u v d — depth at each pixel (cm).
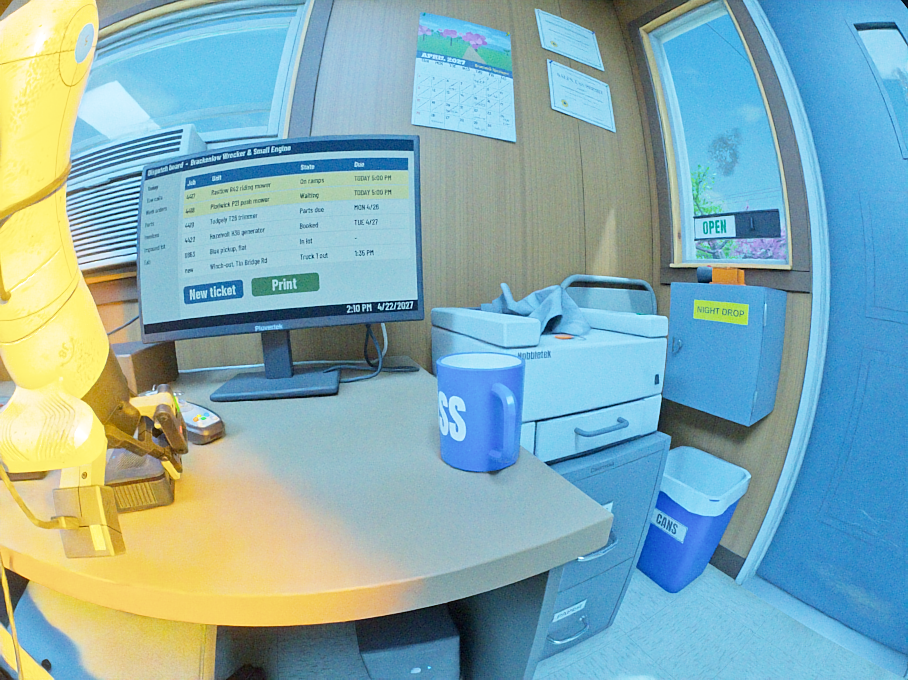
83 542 8.9
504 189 89.4
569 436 53.4
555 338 58.1
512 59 83.3
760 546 67.7
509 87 84.3
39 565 7.3
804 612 44.8
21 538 7.6
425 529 22.1
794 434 62.8
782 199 63.2
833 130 40.5
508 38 81.2
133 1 32.1
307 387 50.9
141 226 41.2
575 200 97.8
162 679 17.0
